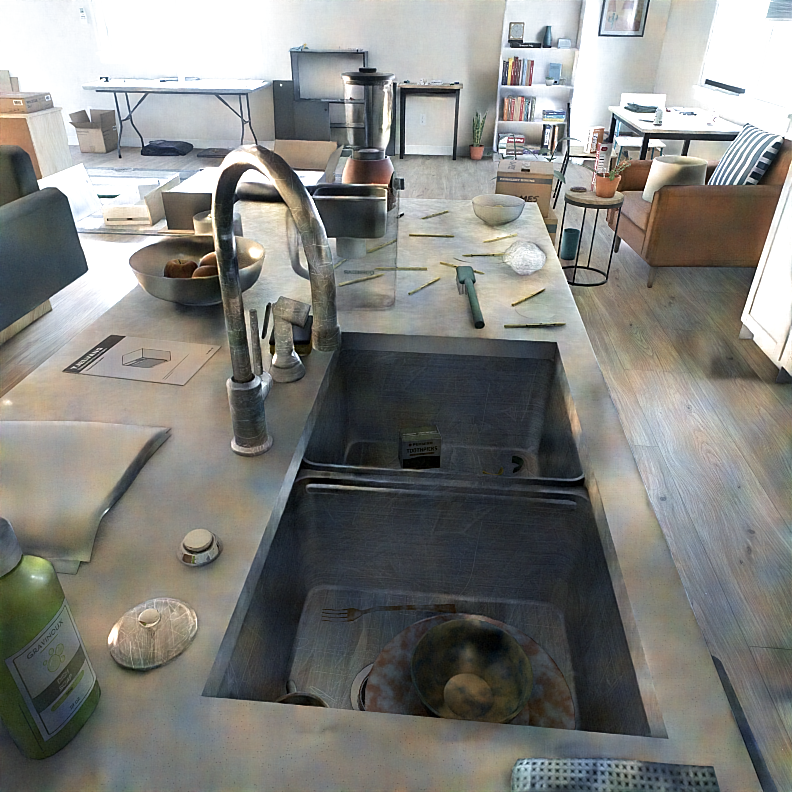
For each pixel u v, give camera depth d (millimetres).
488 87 6968
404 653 843
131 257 1262
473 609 927
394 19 6712
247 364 792
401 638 860
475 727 525
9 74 7334
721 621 1732
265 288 1351
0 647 429
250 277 1244
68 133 7635
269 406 948
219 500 765
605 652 713
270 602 761
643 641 599
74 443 855
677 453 2394
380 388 1228
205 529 695
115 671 566
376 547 916
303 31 6847
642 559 689
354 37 6833
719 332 3313
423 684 793
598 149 3638
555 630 897
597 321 3417
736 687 1562
